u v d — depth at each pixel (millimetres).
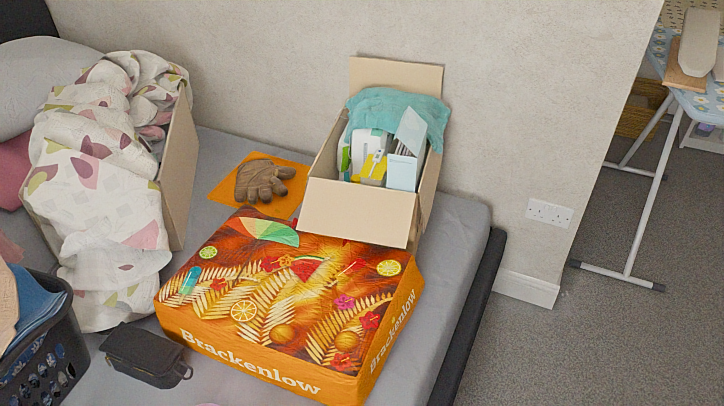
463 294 1526
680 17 1868
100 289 1281
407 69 1577
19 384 1068
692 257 2201
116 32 2064
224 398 1242
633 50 1330
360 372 1121
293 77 1838
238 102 2027
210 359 1320
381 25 1575
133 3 1932
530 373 1806
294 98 1896
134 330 1283
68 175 1287
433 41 1538
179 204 1608
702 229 2324
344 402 1167
